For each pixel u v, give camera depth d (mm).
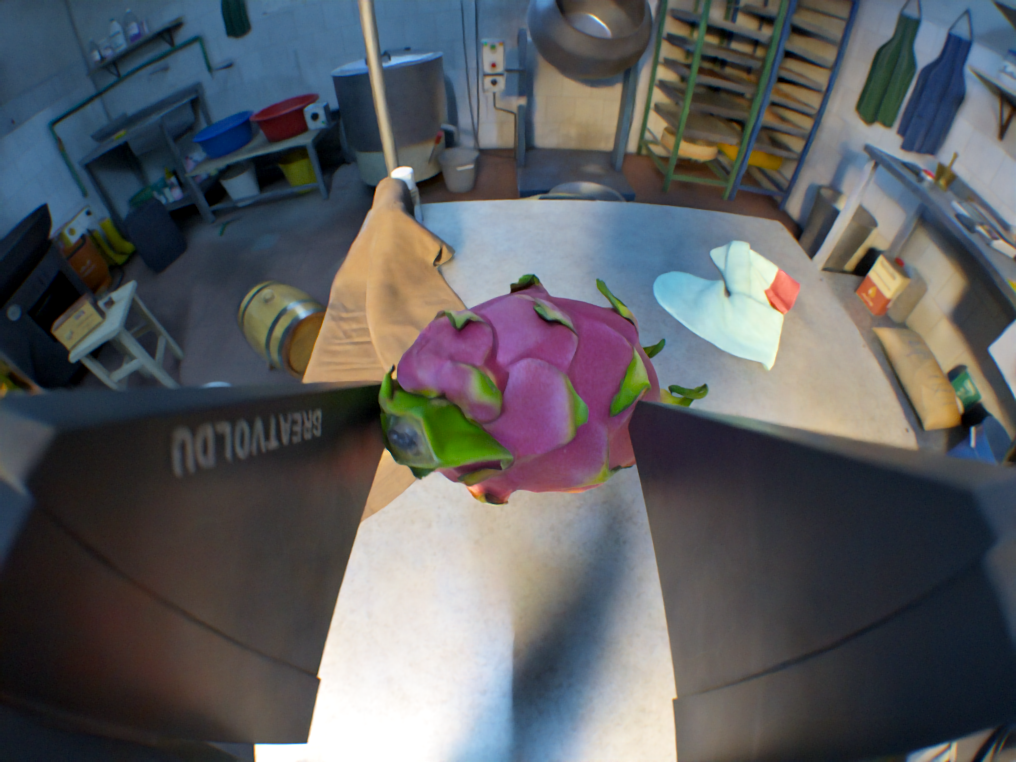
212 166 1754
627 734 187
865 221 1422
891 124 1071
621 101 1804
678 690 54
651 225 504
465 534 274
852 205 1090
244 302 1127
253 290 1141
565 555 265
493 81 1500
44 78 833
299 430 53
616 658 220
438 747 185
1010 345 484
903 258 1247
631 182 2184
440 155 1970
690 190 2174
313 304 1130
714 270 450
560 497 290
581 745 185
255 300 1102
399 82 1468
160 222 1662
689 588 61
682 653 57
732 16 1508
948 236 913
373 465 91
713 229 508
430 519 280
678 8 1556
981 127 577
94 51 1042
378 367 359
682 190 2164
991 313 775
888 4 714
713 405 335
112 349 1460
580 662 220
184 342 1461
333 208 2040
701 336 380
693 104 1650
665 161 2430
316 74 1862
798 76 1374
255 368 1365
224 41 1491
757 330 370
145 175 2114
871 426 315
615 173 2087
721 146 2143
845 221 1160
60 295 1351
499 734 191
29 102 805
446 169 1942
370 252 403
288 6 1428
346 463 73
